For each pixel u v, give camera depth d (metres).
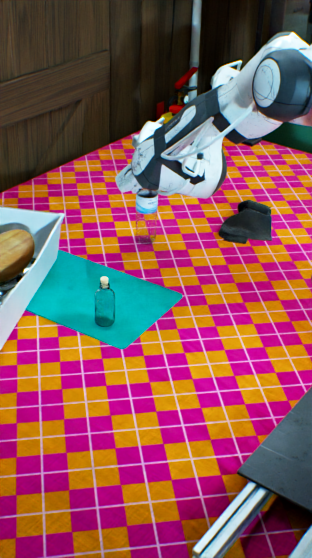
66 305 1.540
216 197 2.005
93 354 1.410
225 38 2.745
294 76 1.053
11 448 1.196
